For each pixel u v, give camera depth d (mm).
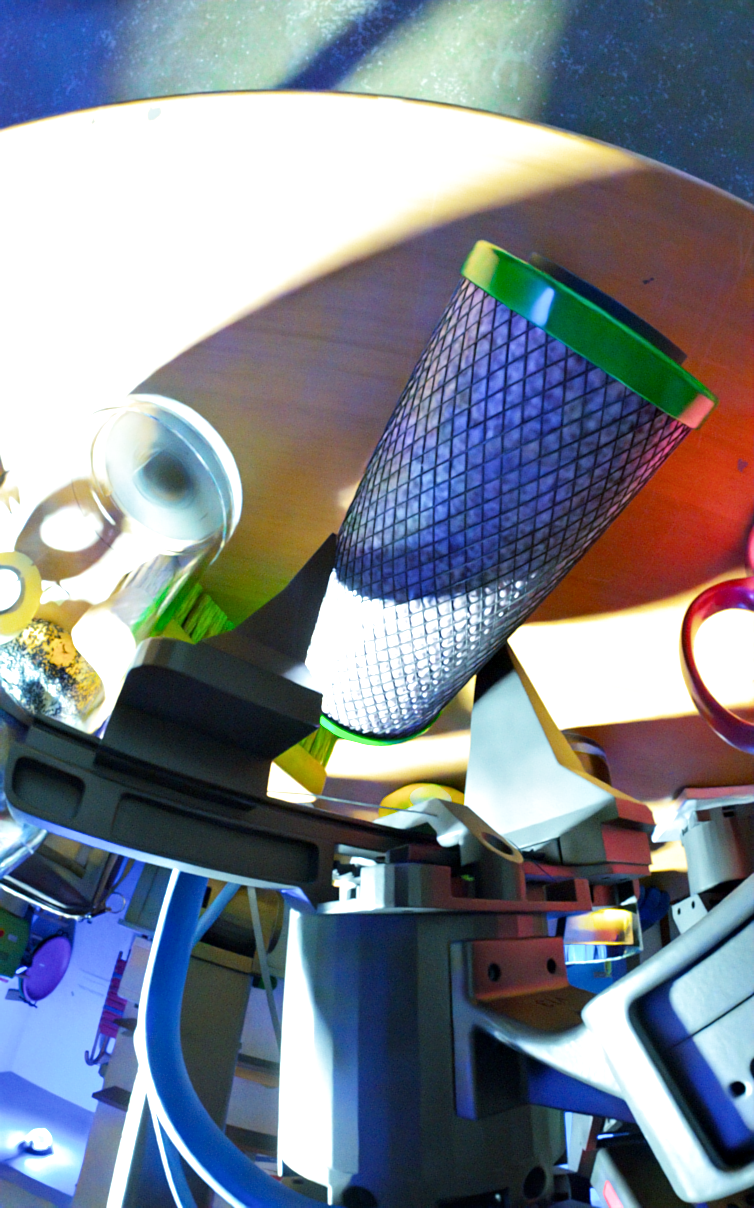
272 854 80
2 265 109
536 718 147
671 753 272
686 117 461
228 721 68
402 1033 57
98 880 349
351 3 381
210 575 209
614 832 120
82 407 152
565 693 240
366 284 121
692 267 106
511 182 98
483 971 64
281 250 115
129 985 1127
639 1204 182
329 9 387
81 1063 2007
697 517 162
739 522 161
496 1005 58
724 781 294
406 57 449
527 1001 61
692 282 109
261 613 93
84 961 2564
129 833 64
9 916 1318
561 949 77
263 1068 1148
